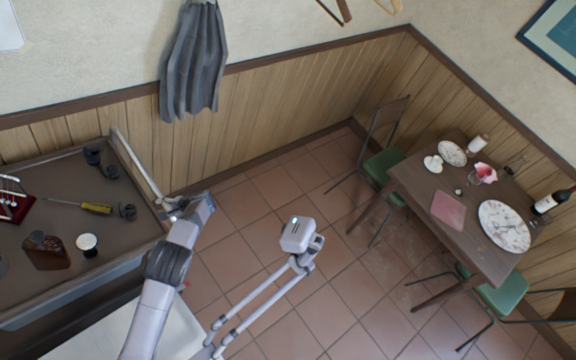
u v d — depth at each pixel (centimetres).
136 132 157.8
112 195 130.9
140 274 151.3
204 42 132.0
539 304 254.7
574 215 215.8
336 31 195.6
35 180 125.2
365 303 231.7
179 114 155.8
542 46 193.9
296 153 284.9
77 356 111.8
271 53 174.8
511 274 222.9
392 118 237.8
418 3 230.0
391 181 203.7
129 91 135.1
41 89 115.0
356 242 255.8
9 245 111.7
